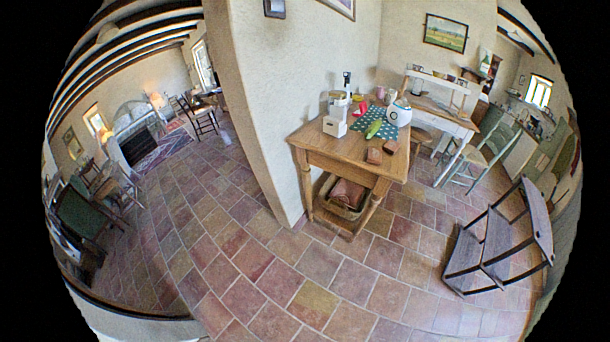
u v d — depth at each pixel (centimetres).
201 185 137.8
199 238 93.9
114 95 165.0
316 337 50.5
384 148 43.0
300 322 57.4
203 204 119.1
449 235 84.1
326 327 54.7
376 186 45.1
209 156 178.5
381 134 51.1
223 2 15.2
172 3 69.9
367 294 66.8
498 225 46.6
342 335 50.4
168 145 225.1
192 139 226.6
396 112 51.4
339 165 49.5
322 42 46.2
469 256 64.2
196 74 349.2
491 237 43.5
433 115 86.0
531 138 63.5
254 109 36.3
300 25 33.5
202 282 69.3
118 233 78.8
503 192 100.4
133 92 224.9
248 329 51.9
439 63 91.0
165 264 72.3
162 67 275.8
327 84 63.3
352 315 58.6
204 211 113.3
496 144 161.5
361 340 46.8
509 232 39.9
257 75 31.9
